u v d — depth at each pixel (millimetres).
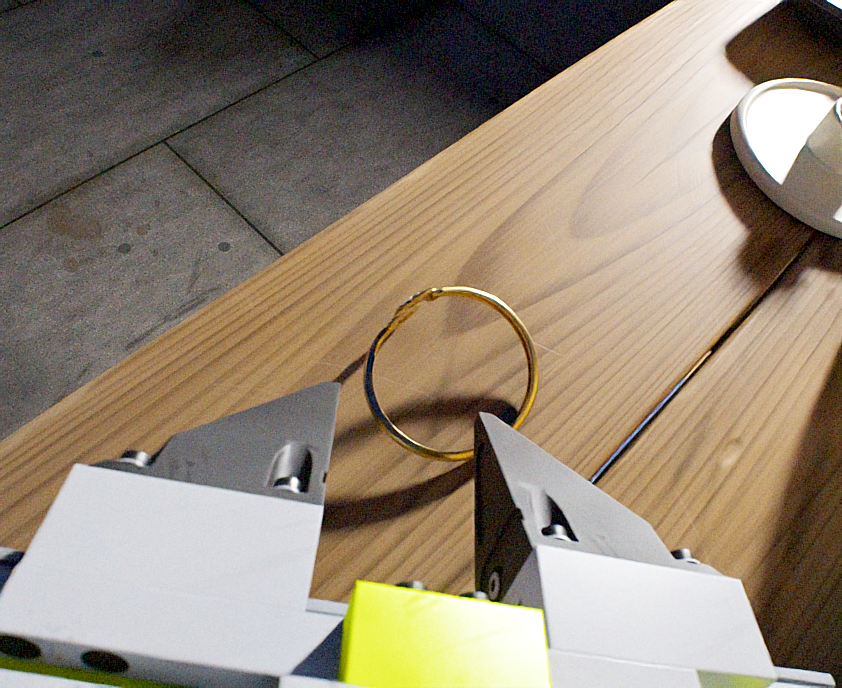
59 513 102
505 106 1620
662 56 325
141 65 1537
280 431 142
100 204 1336
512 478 148
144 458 119
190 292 1265
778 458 227
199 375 215
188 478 116
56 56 1520
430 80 1631
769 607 202
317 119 1522
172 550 102
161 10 1638
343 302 235
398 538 198
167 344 219
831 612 203
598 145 289
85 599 92
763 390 239
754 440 229
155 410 208
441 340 233
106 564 98
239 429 139
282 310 230
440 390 223
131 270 1272
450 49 1696
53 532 99
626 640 110
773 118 304
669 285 257
